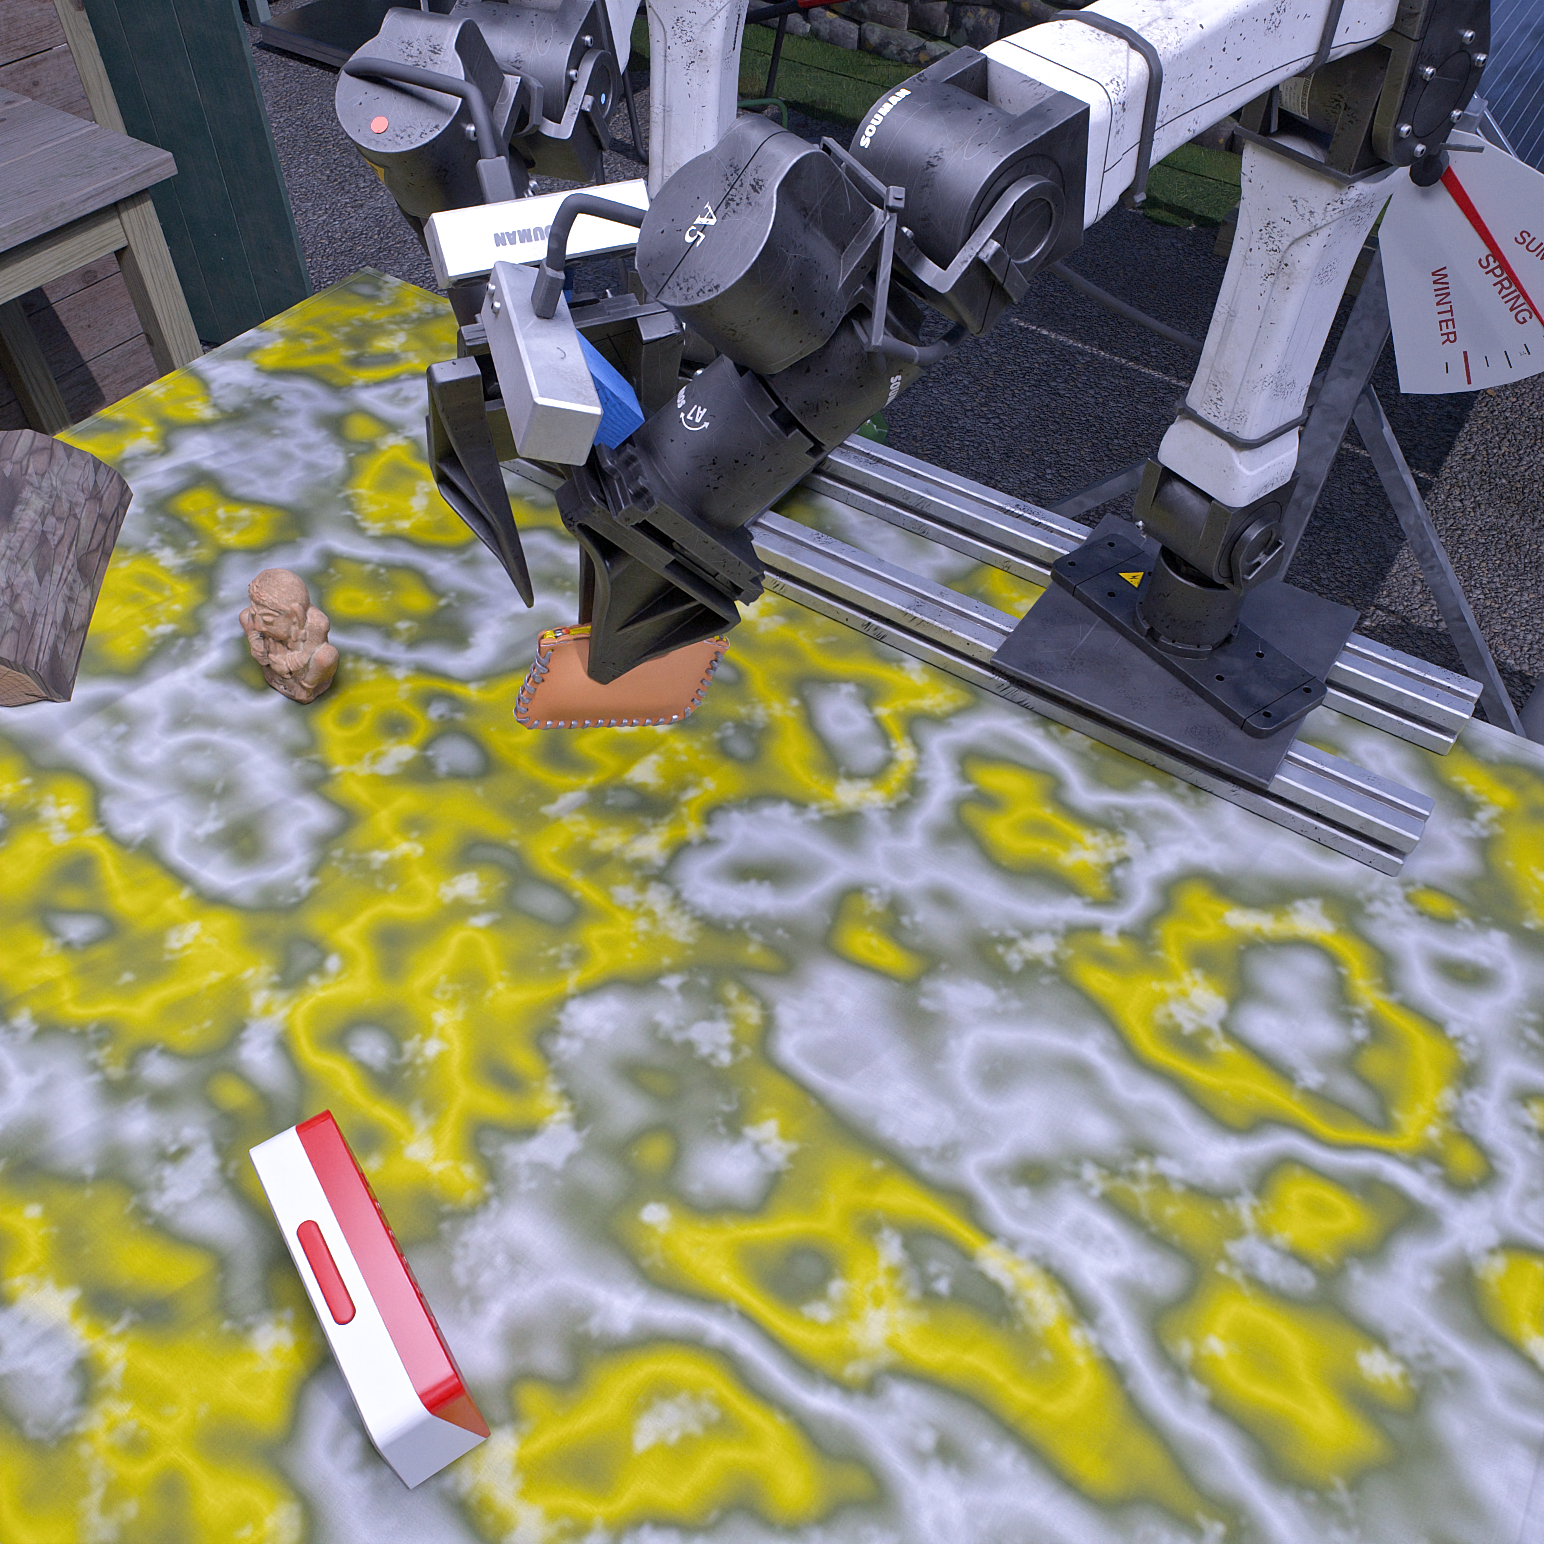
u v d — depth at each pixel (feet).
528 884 2.595
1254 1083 2.345
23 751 2.792
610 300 1.874
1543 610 7.635
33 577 2.954
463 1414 1.773
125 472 3.458
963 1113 2.290
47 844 2.628
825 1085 2.318
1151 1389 1.992
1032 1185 2.205
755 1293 2.072
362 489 3.438
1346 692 2.950
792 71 12.762
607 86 2.057
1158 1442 1.942
